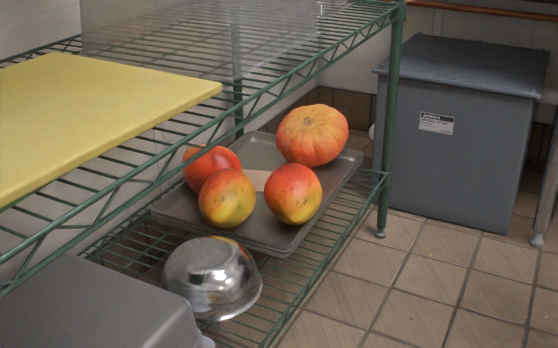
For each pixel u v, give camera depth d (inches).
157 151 52.83
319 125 53.74
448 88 55.55
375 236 59.48
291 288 52.22
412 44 66.57
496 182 57.15
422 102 57.43
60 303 32.80
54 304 32.71
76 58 30.39
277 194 44.03
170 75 27.48
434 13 72.38
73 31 40.70
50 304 32.70
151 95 24.99
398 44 49.93
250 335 46.80
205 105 26.68
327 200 48.00
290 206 43.27
